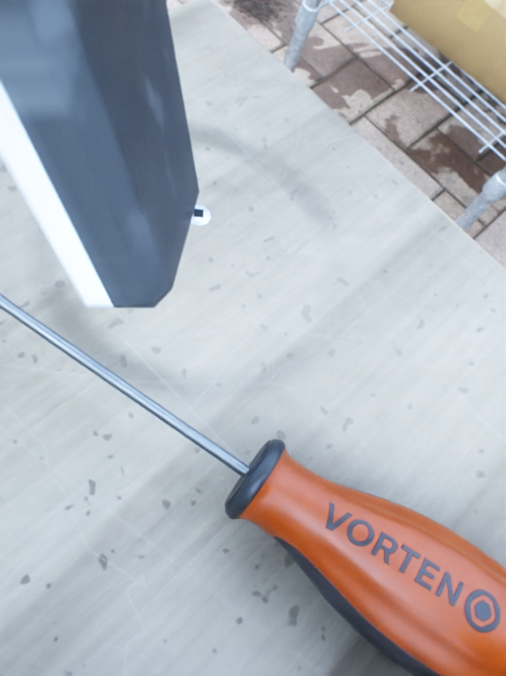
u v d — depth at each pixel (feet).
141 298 0.218
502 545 0.504
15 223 0.517
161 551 0.444
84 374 0.481
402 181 0.630
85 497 0.446
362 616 0.399
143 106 0.191
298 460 0.493
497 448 0.537
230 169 0.588
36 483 0.443
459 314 0.583
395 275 0.583
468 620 0.388
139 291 0.215
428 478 0.512
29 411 0.461
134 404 0.481
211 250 0.549
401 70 4.589
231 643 0.431
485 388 0.558
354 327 0.551
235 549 0.456
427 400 0.540
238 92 0.627
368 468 0.503
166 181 0.215
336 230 0.588
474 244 0.620
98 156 0.171
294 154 0.612
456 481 0.516
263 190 0.587
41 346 0.482
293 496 0.412
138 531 0.446
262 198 0.583
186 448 0.477
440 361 0.558
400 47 4.703
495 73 3.616
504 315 0.594
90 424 0.467
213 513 0.462
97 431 0.466
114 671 0.409
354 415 0.519
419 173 4.232
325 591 0.412
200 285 0.533
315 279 0.562
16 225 0.516
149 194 0.198
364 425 0.517
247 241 0.561
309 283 0.559
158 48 0.205
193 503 0.462
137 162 0.187
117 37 0.171
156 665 0.415
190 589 0.438
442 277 0.595
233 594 0.444
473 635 0.387
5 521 0.429
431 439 0.526
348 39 4.592
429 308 0.577
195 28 0.648
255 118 0.619
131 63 0.181
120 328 0.502
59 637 0.409
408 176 4.199
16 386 0.466
